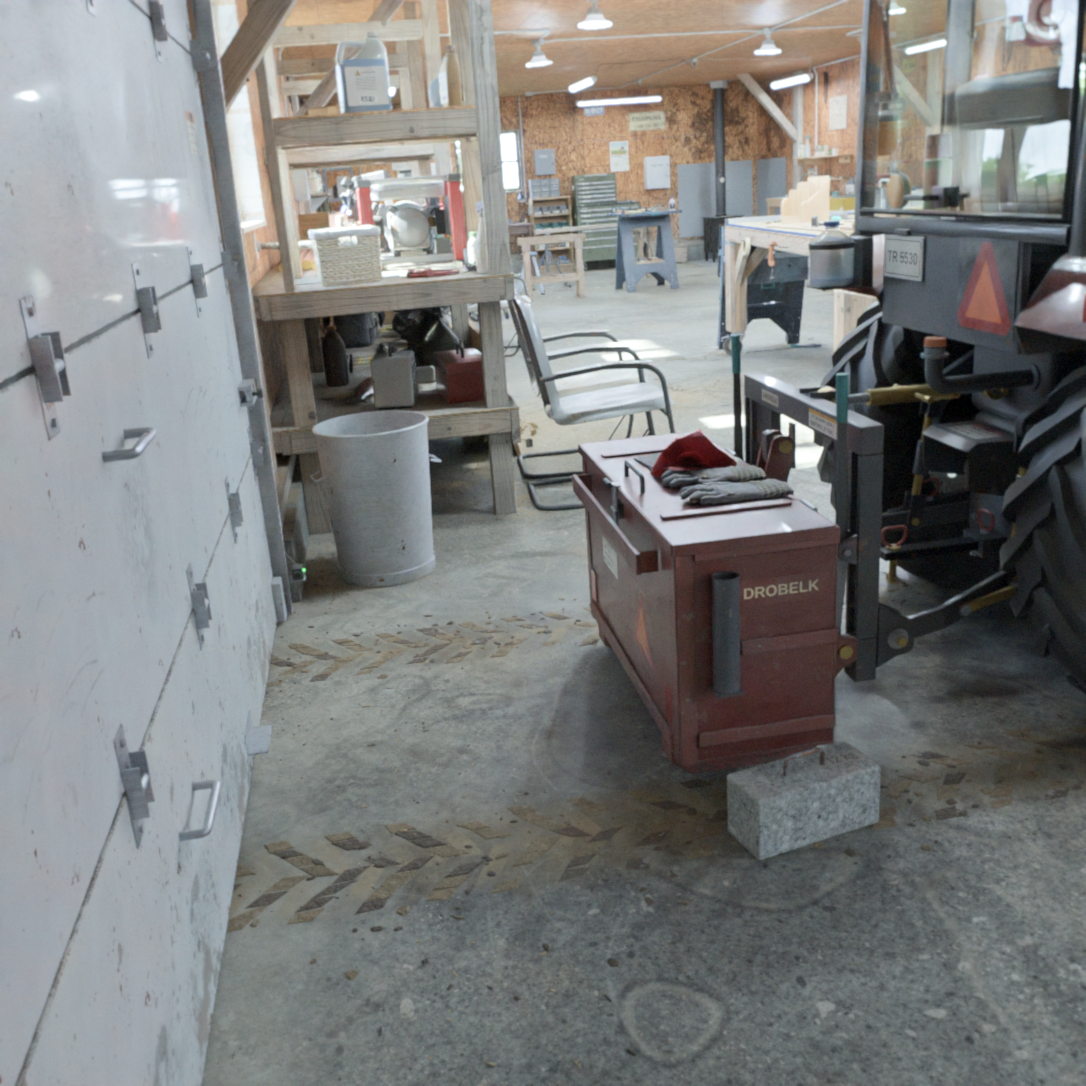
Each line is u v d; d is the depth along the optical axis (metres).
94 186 1.706
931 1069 1.662
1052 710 2.701
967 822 2.275
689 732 2.399
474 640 3.363
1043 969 1.848
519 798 2.486
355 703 3.006
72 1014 1.155
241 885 2.237
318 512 4.510
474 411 4.452
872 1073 1.663
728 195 16.834
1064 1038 1.700
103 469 1.565
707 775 2.526
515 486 5.039
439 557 4.146
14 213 1.282
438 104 4.486
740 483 2.566
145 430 1.718
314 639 3.461
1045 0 7.570
